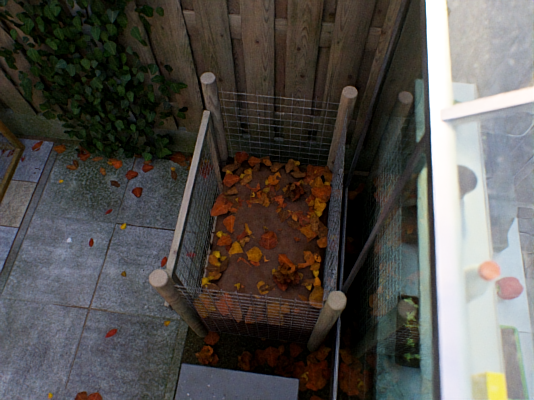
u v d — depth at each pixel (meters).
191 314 1.826
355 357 1.933
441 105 0.901
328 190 2.158
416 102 1.220
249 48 1.900
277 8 1.734
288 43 1.847
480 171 1.123
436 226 0.761
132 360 2.215
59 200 2.610
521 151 2.310
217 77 2.092
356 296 2.052
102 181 2.666
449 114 0.879
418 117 1.198
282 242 2.038
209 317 1.954
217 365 2.204
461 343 0.695
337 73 1.968
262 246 2.033
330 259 1.774
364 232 2.193
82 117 2.546
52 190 2.639
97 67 2.036
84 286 2.381
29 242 2.492
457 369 0.678
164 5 1.751
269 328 2.011
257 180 2.182
